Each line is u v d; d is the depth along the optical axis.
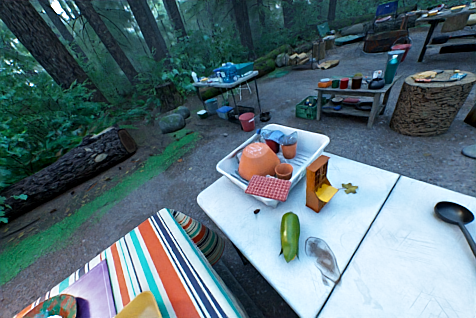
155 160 2.807
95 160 2.766
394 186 0.645
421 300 0.375
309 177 0.526
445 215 0.488
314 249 0.505
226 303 0.348
